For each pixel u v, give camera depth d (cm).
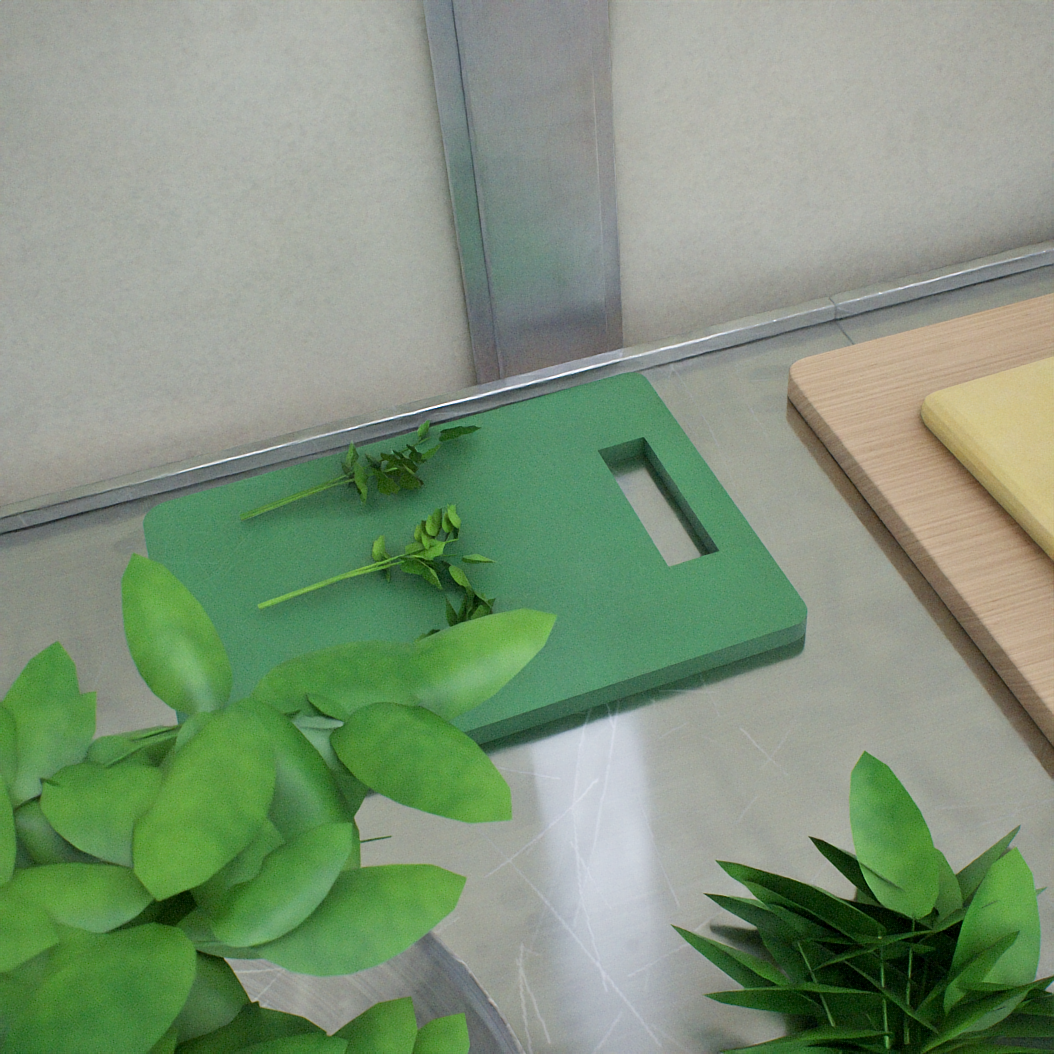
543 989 50.7
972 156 83.6
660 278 82.8
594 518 68.2
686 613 62.7
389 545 68.2
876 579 64.8
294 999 50.9
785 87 76.5
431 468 72.4
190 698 38.5
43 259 70.4
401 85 69.8
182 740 36.9
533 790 57.6
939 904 48.8
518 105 70.1
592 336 81.6
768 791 56.4
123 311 73.7
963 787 55.6
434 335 80.7
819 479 70.5
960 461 67.1
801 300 87.3
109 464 80.1
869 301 80.7
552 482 70.6
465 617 62.0
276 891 33.6
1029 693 57.3
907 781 56.1
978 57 78.9
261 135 69.3
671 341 78.9
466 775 38.2
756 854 54.2
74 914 32.4
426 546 65.8
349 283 76.7
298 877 34.0
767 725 58.9
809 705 59.5
